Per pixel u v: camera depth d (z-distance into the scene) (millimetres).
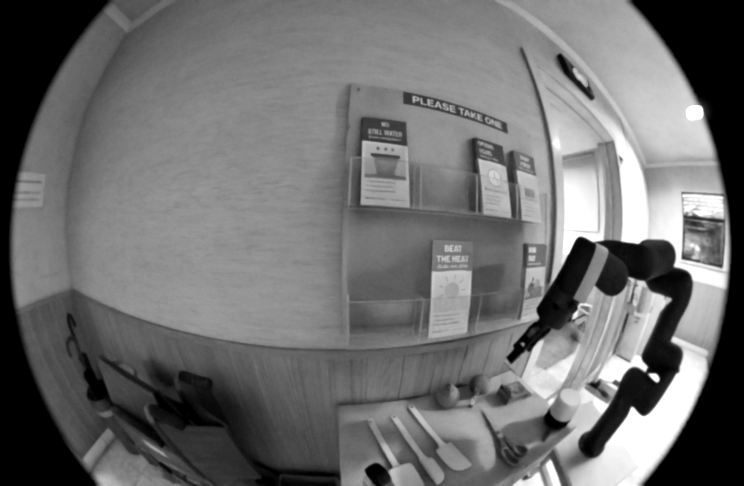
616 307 796
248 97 359
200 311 404
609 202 768
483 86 438
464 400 465
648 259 137
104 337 311
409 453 306
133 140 292
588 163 2210
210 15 247
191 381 308
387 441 347
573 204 2771
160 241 364
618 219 705
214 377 418
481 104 444
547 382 1122
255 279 419
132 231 337
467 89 433
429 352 495
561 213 516
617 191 682
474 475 210
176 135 334
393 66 399
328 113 397
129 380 204
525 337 286
